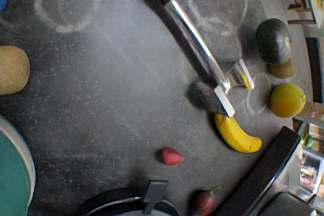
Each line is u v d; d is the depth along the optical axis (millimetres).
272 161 306
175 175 242
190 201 275
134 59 176
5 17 111
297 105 252
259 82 277
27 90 138
